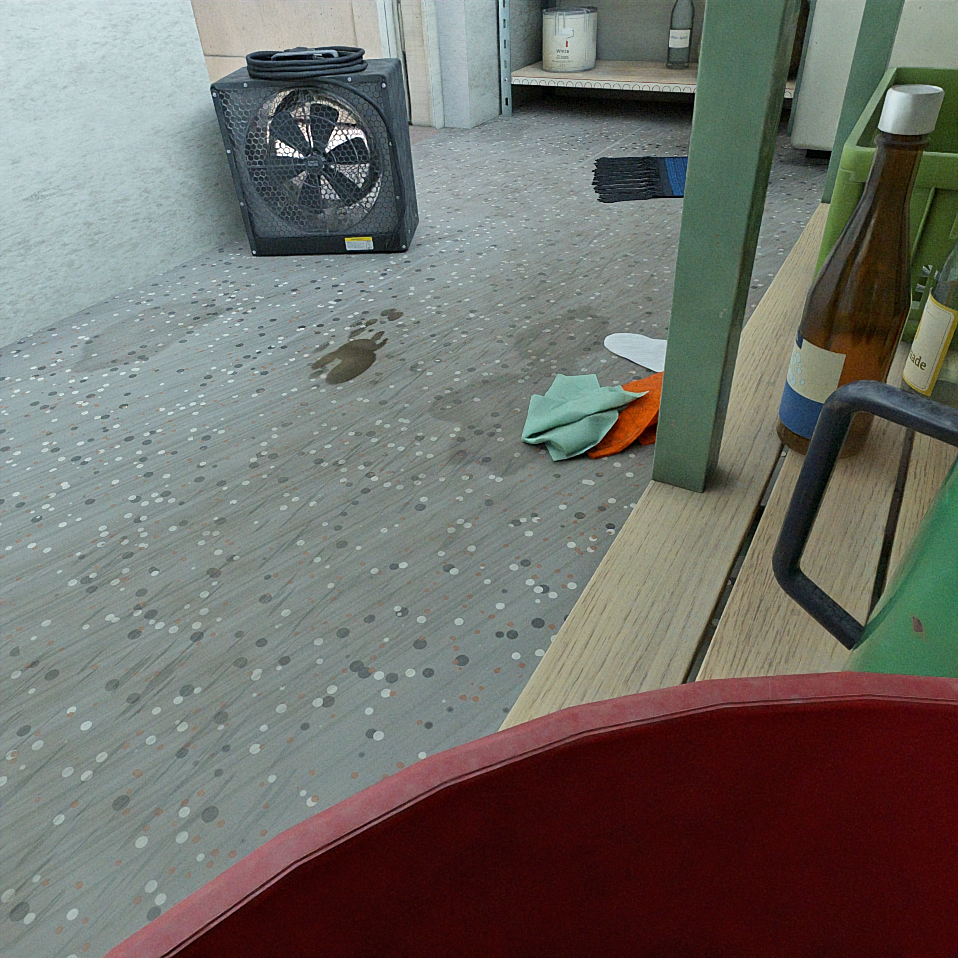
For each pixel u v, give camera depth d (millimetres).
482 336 1109
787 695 111
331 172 1339
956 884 131
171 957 87
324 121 1288
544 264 1316
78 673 644
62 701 622
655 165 1741
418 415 945
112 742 588
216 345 1130
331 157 1296
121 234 1287
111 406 1002
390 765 560
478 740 109
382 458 874
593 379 990
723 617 453
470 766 104
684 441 529
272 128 1280
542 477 830
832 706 110
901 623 293
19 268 1153
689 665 428
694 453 531
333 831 98
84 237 1230
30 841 527
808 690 111
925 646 279
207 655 653
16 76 1077
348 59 1212
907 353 693
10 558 768
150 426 957
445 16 2003
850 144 647
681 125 2052
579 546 739
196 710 608
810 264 867
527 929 131
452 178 1762
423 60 2045
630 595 471
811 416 553
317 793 545
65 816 541
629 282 1237
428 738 576
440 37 2042
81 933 477
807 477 340
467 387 994
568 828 119
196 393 1018
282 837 98
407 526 776
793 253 895
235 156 1306
